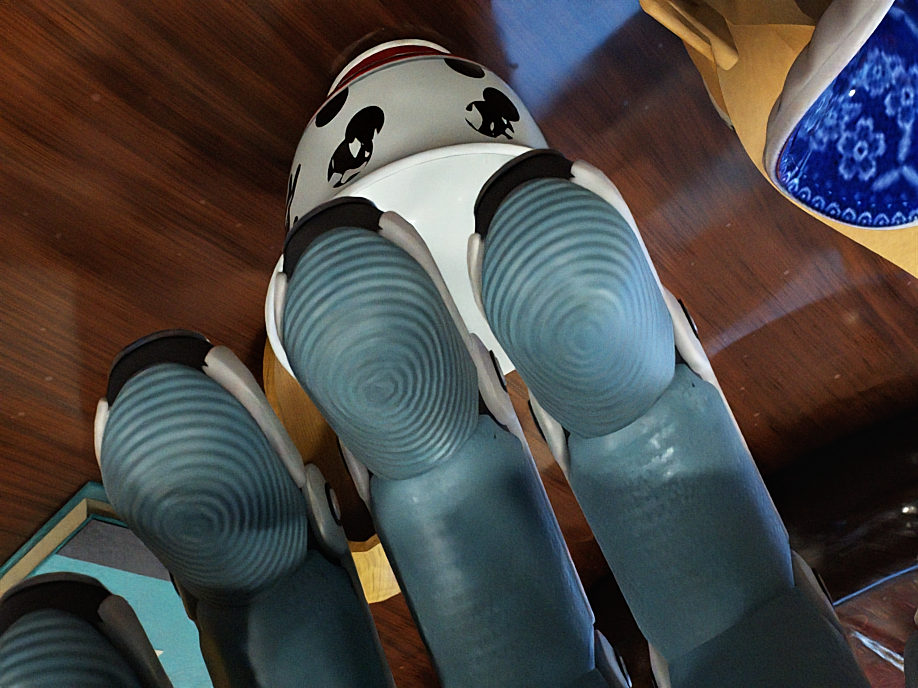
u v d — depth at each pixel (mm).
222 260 354
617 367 99
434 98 278
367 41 308
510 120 282
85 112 302
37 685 83
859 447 524
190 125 313
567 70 333
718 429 108
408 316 97
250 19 294
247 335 382
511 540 112
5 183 312
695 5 245
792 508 522
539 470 493
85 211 326
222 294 365
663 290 107
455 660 115
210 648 108
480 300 99
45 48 285
